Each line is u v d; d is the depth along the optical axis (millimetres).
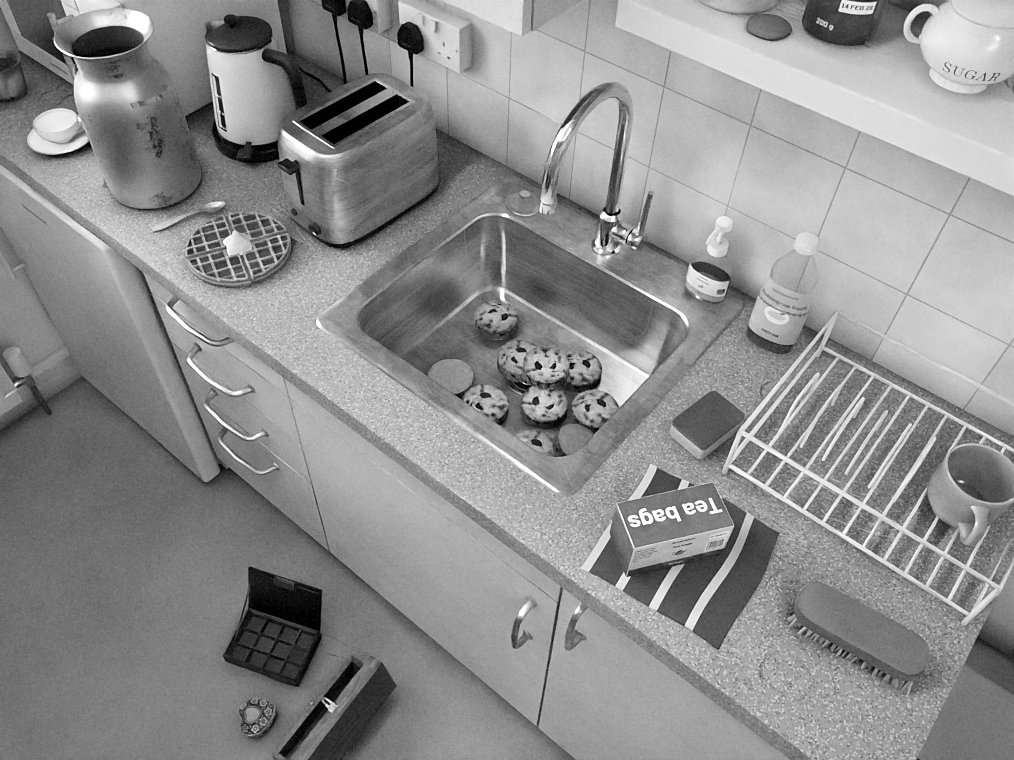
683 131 1366
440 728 1902
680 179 1428
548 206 1274
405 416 1304
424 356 1603
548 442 1456
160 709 1914
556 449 1435
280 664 1977
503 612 1495
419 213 1596
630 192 1517
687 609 1119
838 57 980
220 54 1541
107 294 1774
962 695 1442
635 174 1485
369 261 1513
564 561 1159
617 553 1162
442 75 1654
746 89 1250
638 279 1497
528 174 1662
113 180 1539
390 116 1462
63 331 2251
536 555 1169
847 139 1195
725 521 1111
